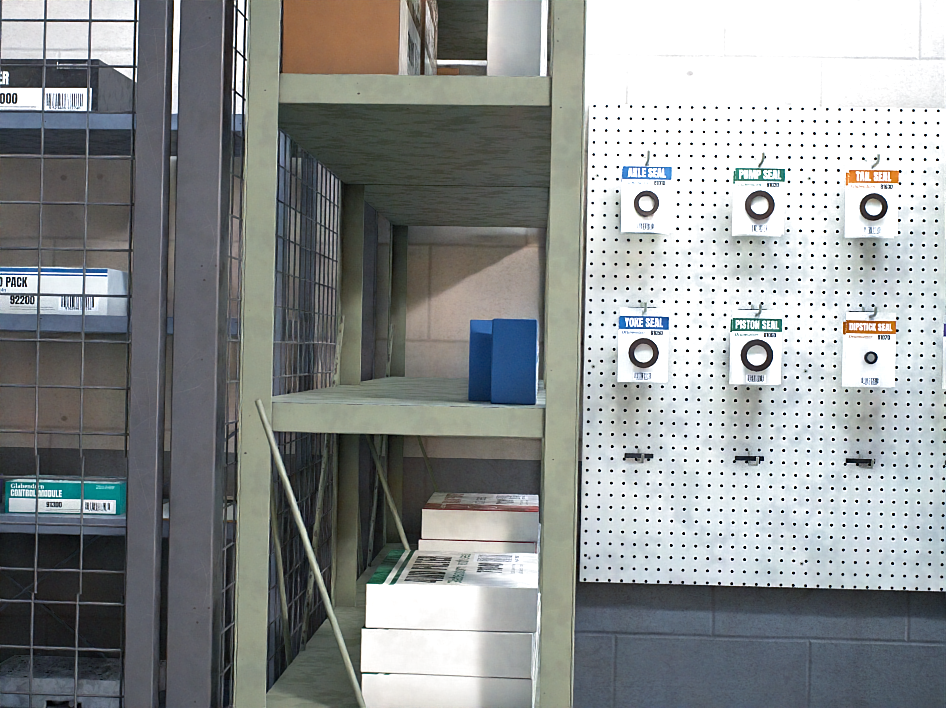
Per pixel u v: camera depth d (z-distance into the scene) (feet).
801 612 9.969
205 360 5.148
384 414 5.046
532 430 5.020
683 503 9.926
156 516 5.120
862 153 9.879
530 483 10.067
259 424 5.054
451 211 8.932
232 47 5.291
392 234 10.033
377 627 5.261
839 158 9.886
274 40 5.059
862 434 9.868
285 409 5.063
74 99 9.082
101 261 10.227
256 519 5.053
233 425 10.174
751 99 10.006
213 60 5.153
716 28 10.021
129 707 5.115
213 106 5.152
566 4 5.009
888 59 9.961
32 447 10.245
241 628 5.053
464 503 8.049
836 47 9.979
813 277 9.891
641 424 9.943
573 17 5.008
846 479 9.872
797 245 9.897
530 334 5.270
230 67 5.264
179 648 5.147
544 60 5.771
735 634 9.991
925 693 9.924
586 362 9.965
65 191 10.243
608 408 9.955
